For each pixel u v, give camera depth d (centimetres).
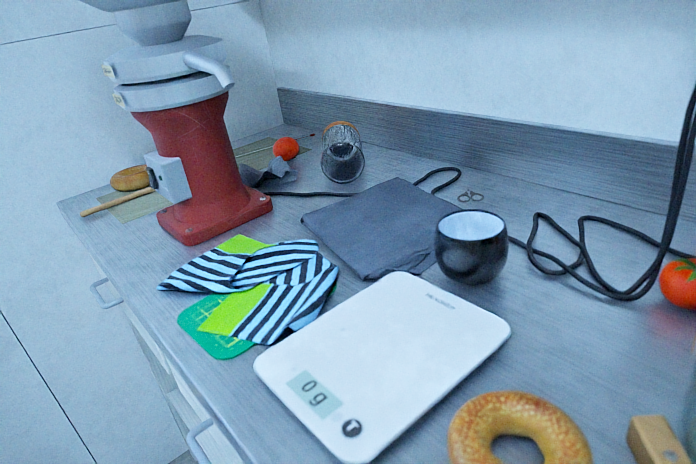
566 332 47.7
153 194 98.4
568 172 72.5
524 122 75.2
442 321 49.1
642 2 57.5
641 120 63.0
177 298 63.1
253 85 126.5
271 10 118.2
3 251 101.3
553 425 35.2
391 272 58.2
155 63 63.5
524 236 64.5
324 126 118.4
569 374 43.1
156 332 57.3
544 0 66.3
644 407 39.1
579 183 71.8
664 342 44.8
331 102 112.0
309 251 67.6
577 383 42.1
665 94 59.6
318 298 55.8
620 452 36.0
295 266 65.1
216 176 75.9
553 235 63.7
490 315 48.9
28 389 113.0
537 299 52.8
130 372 128.7
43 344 112.2
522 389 42.4
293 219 79.0
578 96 68.1
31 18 92.6
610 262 56.8
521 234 65.0
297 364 46.6
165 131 70.7
